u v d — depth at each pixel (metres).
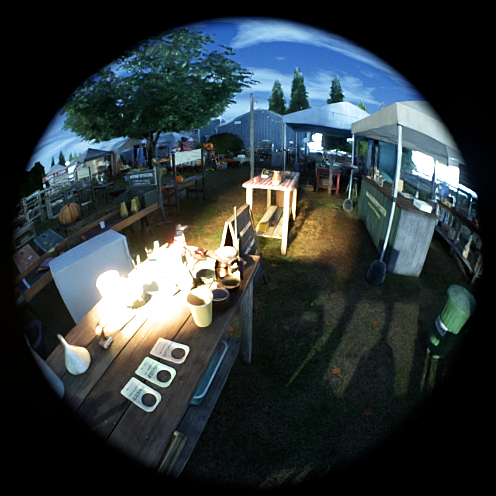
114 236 1.638
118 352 0.575
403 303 1.905
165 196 4.121
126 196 3.321
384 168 5.330
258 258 1.115
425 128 1.287
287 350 1.576
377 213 3.037
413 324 1.615
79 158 11.335
